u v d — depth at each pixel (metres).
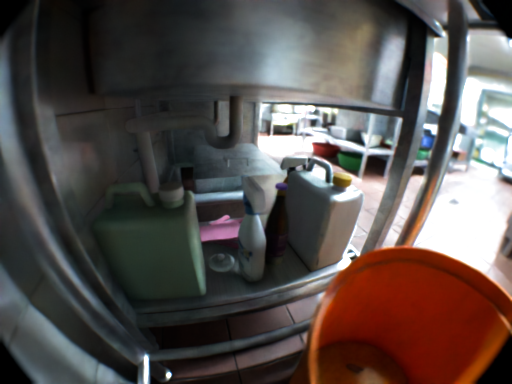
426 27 0.203
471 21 0.129
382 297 0.280
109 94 0.189
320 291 0.440
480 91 2.549
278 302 0.405
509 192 1.644
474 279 0.175
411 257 0.246
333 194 0.387
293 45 0.209
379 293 0.277
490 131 3.573
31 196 0.108
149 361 0.258
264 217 0.701
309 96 0.316
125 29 0.149
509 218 0.681
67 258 0.148
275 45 0.205
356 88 0.261
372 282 0.265
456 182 1.836
